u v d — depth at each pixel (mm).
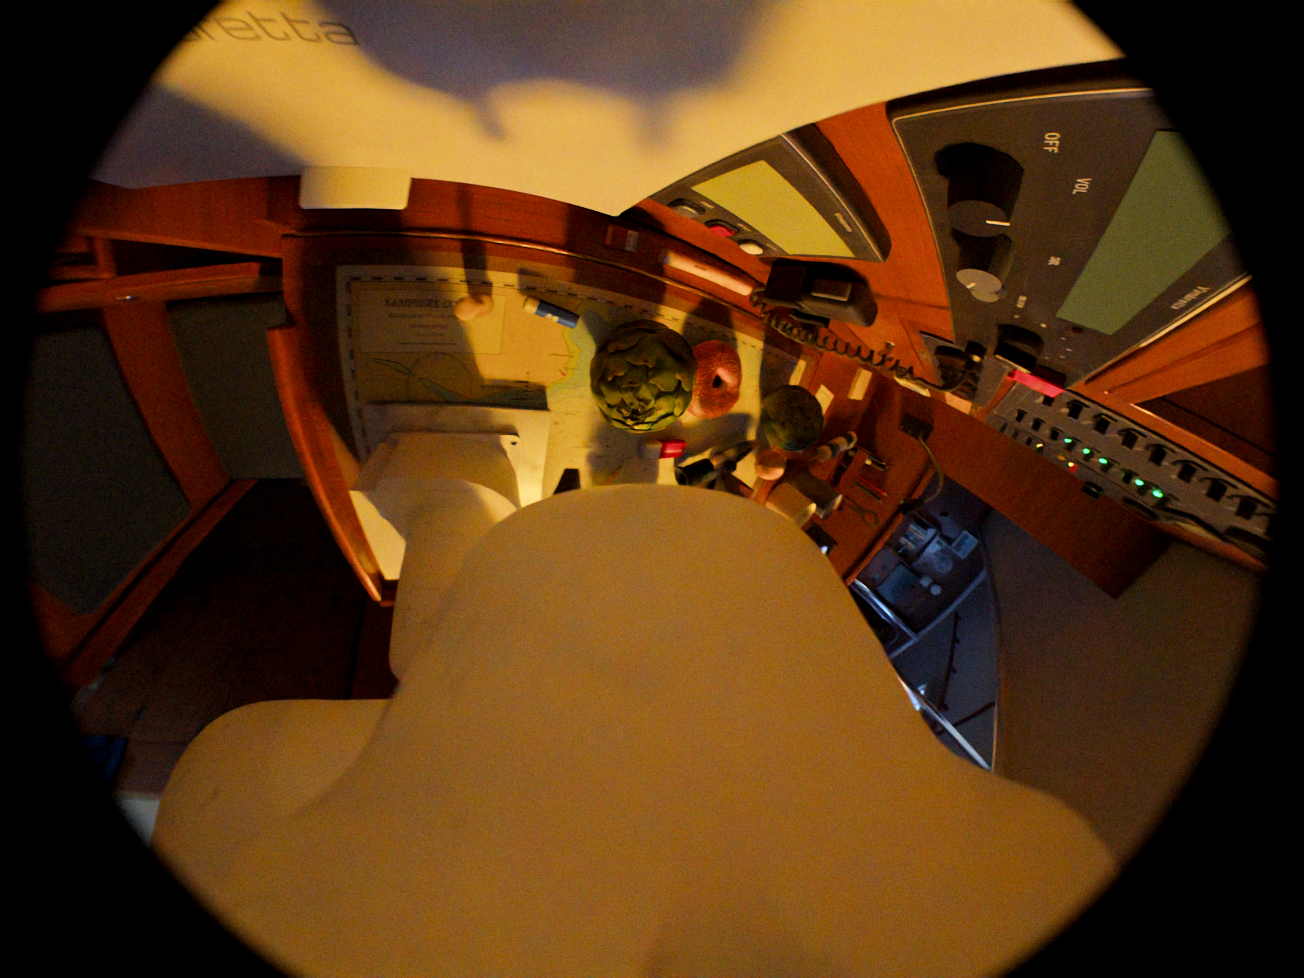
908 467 550
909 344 245
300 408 130
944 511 1814
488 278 178
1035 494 273
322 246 95
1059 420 117
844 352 223
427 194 116
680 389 204
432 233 135
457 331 189
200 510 182
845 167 59
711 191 98
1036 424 156
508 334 212
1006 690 227
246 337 195
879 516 621
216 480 228
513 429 247
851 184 63
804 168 60
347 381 157
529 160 58
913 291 130
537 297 206
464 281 170
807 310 221
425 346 182
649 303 253
